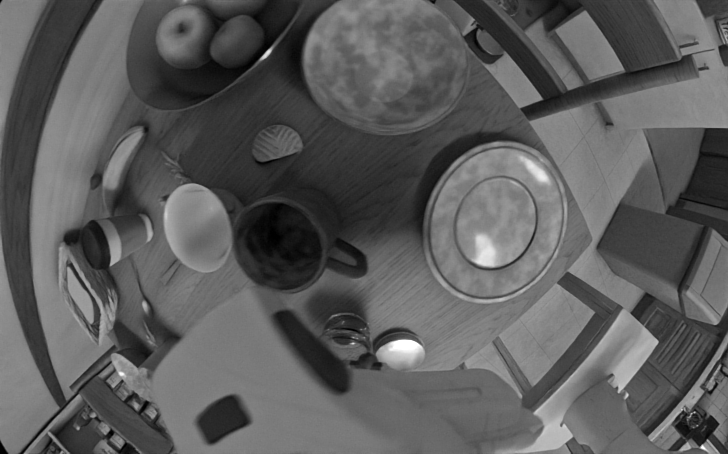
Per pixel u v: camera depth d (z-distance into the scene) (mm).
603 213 1016
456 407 102
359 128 191
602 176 968
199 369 52
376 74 231
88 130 200
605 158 944
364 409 51
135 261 292
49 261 215
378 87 234
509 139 250
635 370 333
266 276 203
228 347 55
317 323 306
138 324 325
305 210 175
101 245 176
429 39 200
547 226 262
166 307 310
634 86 161
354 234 277
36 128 99
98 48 131
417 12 178
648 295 1115
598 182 977
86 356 488
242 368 52
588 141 928
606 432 222
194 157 256
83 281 255
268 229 251
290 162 259
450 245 270
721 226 489
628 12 100
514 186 259
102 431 447
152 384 52
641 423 542
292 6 192
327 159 258
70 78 119
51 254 217
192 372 52
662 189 964
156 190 265
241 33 172
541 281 293
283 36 161
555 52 826
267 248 236
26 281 147
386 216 273
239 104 242
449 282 270
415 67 226
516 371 744
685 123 393
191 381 51
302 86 239
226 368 52
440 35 187
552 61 841
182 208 213
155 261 290
